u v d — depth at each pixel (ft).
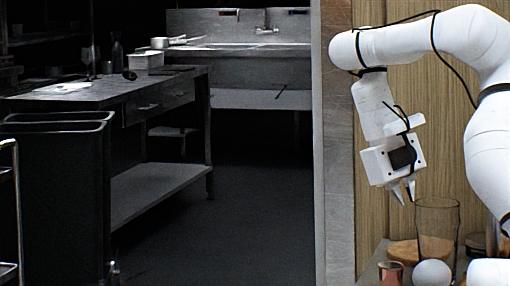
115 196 17.843
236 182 22.029
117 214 16.507
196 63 24.219
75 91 16.333
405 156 5.572
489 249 5.936
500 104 4.486
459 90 6.475
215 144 26.635
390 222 6.725
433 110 6.549
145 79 17.946
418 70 6.562
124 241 17.468
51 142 12.781
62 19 28.025
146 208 17.066
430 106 6.554
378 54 5.390
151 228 18.298
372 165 5.585
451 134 6.520
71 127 13.573
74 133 12.717
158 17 26.918
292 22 25.442
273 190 21.122
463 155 6.503
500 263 3.989
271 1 25.688
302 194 20.667
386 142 5.588
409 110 6.608
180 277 15.316
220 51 23.853
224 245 17.020
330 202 6.910
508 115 4.411
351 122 6.802
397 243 6.496
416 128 6.601
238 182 22.022
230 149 26.097
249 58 23.698
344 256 6.908
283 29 25.548
